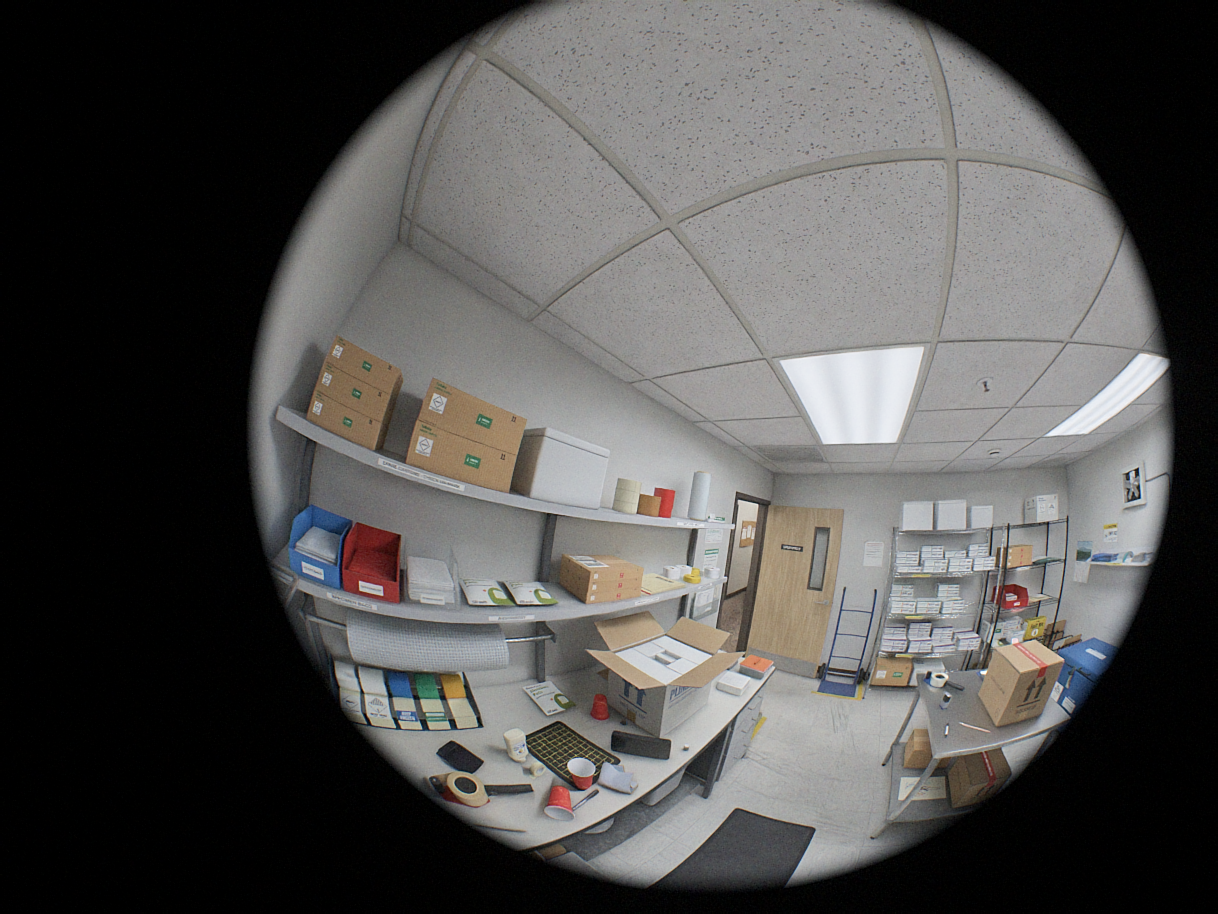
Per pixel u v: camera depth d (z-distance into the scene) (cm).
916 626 178.3
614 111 24.0
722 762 72.5
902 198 32.1
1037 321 38.9
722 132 28.8
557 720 52.6
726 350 98.7
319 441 15.3
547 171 34.3
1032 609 110.6
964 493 211.5
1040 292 30.8
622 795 26.4
